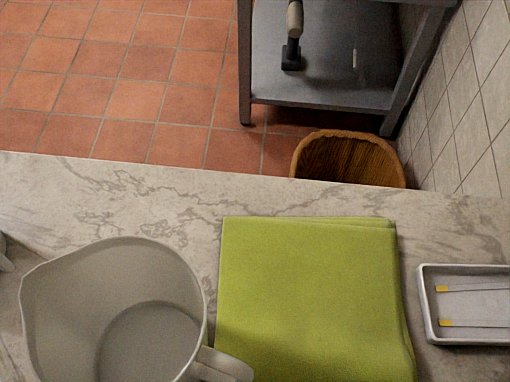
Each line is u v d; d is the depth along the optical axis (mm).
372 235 478
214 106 1755
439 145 1227
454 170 1107
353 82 1615
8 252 468
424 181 1321
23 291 310
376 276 454
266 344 408
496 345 426
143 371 408
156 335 424
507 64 894
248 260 462
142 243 338
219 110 1745
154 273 385
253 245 469
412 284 459
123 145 1651
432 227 493
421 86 1438
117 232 482
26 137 1661
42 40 1924
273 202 505
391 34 1749
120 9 2037
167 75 1834
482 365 420
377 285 449
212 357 296
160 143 1659
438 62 1299
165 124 1705
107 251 346
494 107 931
